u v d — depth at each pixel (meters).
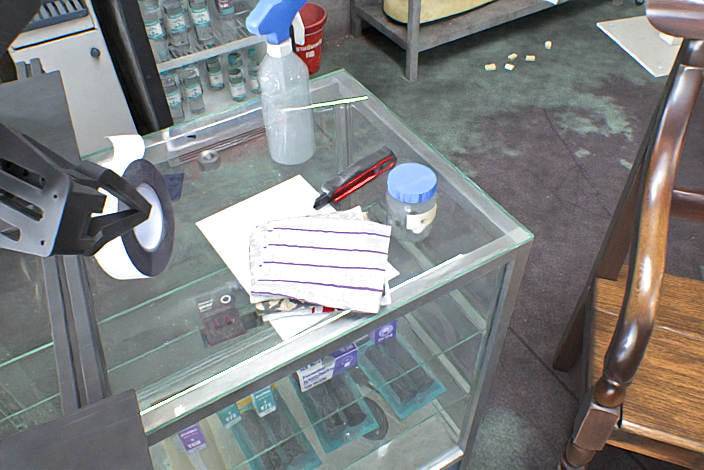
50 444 0.544
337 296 0.679
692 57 1.019
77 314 0.654
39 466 0.530
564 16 3.175
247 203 0.830
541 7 2.929
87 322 0.646
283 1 0.733
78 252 0.304
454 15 2.798
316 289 0.681
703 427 1.127
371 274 0.693
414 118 2.574
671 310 1.335
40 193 0.294
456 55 2.931
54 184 0.289
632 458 1.514
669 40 2.902
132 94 2.539
